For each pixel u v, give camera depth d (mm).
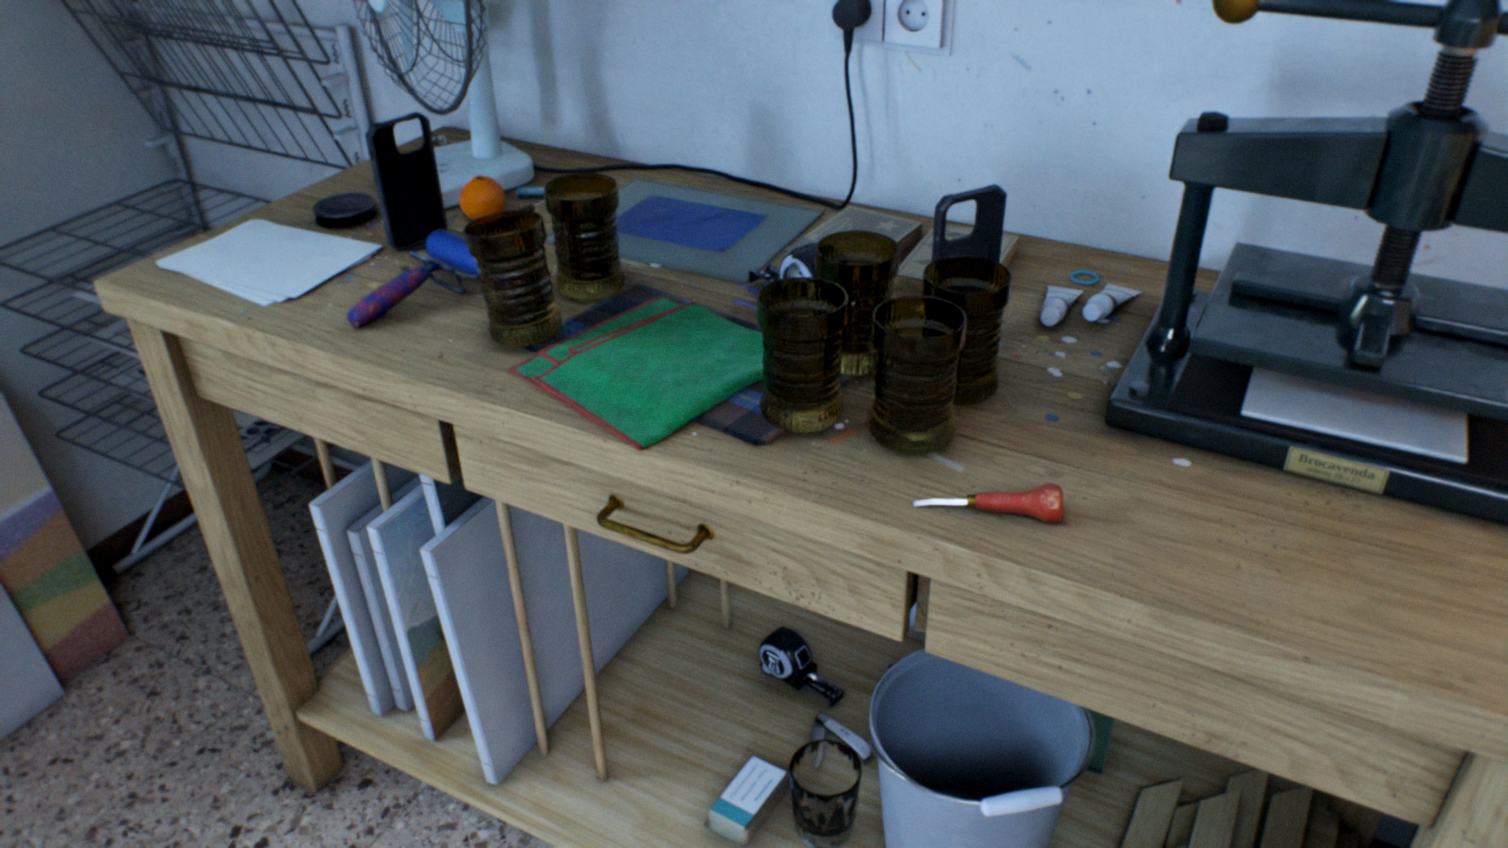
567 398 1092
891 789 1338
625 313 1225
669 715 1675
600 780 1575
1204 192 1013
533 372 1138
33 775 1825
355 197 1486
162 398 1412
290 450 2460
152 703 1948
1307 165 950
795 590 1060
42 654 1949
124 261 2013
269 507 2401
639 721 1666
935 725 1498
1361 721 839
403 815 1747
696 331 1181
